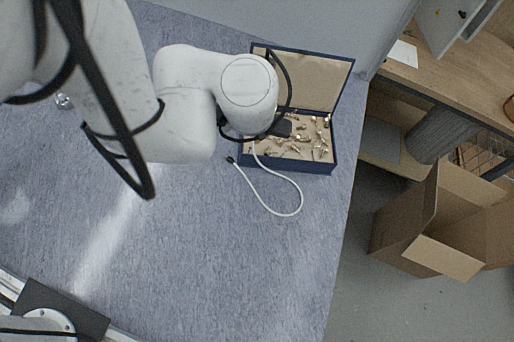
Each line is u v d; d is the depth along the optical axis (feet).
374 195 5.833
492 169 4.064
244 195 2.150
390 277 5.040
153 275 1.781
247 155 2.133
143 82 0.661
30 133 2.102
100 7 0.511
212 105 1.046
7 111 2.159
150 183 0.436
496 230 3.850
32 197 1.873
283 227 2.077
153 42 2.791
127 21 0.588
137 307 1.674
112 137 0.724
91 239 1.818
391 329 4.590
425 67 3.410
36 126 2.140
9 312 1.400
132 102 0.668
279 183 2.247
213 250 1.919
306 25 2.772
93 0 0.494
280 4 2.673
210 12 2.994
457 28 3.140
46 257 1.708
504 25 4.197
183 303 1.731
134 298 1.696
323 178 2.335
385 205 5.334
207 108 1.016
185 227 1.964
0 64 0.246
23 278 1.617
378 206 5.722
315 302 1.858
